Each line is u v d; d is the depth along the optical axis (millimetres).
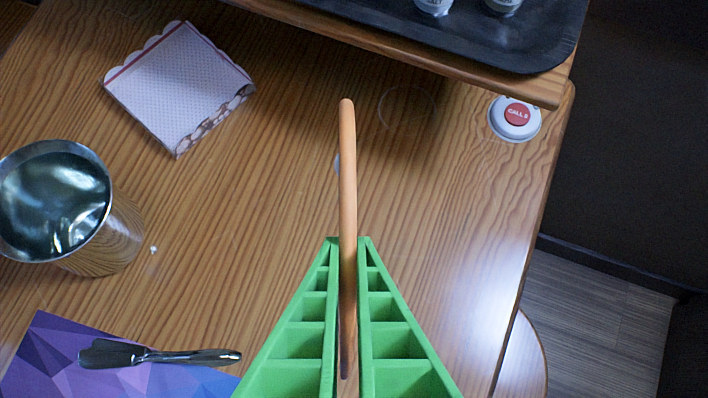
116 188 560
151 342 598
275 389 115
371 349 119
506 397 865
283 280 623
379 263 157
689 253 1135
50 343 593
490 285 627
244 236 638
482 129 688
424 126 688
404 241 641
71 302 610
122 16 727
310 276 149
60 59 704
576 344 1324
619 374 1305
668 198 967
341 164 170
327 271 153
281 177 662
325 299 140
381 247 638
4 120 676
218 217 644
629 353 1321
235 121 683
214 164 665
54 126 675
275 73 706
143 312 608
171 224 640
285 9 499
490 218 652
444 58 487
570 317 1344
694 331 1219
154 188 653
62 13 726
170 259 627
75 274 619
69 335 596
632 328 1339
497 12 500
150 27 722
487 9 501
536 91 479
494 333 611
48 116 679
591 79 754
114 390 580
